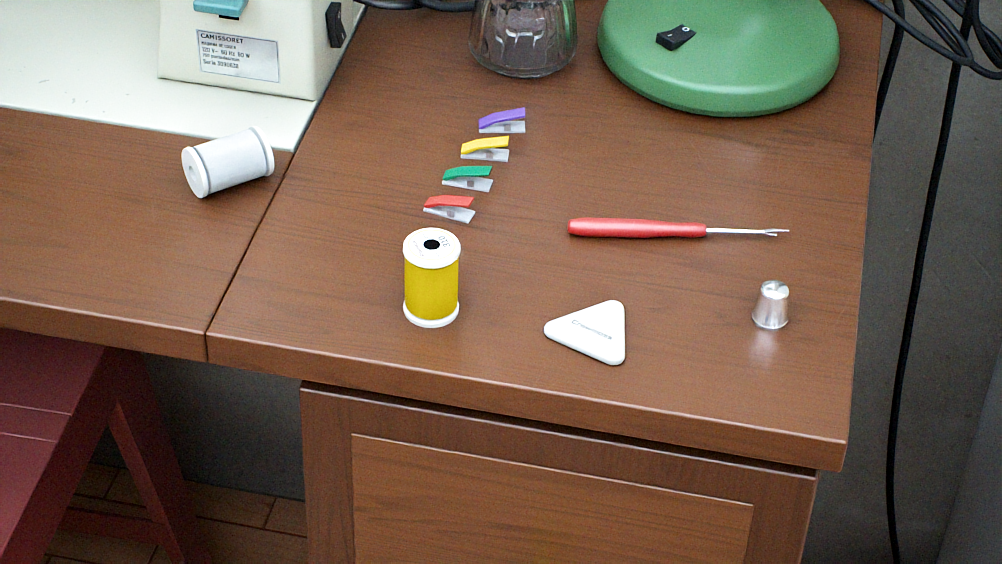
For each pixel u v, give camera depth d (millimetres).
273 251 940
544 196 981
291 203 971
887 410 1569
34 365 1314
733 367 881
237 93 1048
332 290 917
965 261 1447
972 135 1368
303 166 996
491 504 927
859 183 998
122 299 908
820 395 868
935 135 1376
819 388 871
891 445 1441
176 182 982
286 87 1037
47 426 1267
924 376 1534
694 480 885
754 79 1032
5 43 1082
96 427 1327
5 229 948
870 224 1443
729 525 898
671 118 1040
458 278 927
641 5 1084
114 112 1031
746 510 889
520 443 895
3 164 991
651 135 1027
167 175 987
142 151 1003
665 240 955
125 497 1816
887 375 1543
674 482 889
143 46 1083
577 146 1017
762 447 857
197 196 971
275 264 932
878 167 1407
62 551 1760
